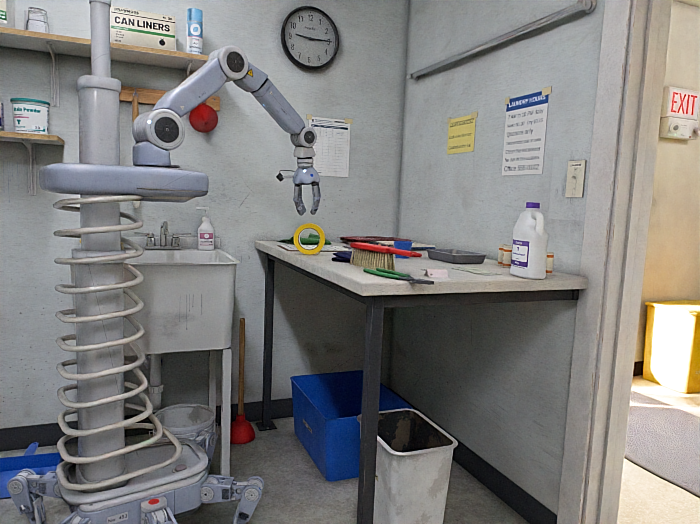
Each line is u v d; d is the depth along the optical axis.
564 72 1.707
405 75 2.703
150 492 1.461
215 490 1.560
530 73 1.853
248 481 1.596
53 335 2.239
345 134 2.618
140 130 1.453
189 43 2.176
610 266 1.547
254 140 2.456
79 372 1.437
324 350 2.719
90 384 1.405
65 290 1.329
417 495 1.628
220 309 1.950
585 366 1.618
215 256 2.339
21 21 2.062
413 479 1.612
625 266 1.555
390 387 2.880
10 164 2.106
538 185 1.820
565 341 1.710
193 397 2.495
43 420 2.264
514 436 1.942
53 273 2.210
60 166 1.277
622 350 1.592
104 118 1.355
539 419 1.821
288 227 2.568
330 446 2.048
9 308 2.166
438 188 2.416
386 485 1.647
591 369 1.597
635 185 1.529
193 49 2.177
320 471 2.149
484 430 2.108
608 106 1.535
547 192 1.780
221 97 2.377
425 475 1.627
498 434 2.027
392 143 2.722
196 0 2.290
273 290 2.482
